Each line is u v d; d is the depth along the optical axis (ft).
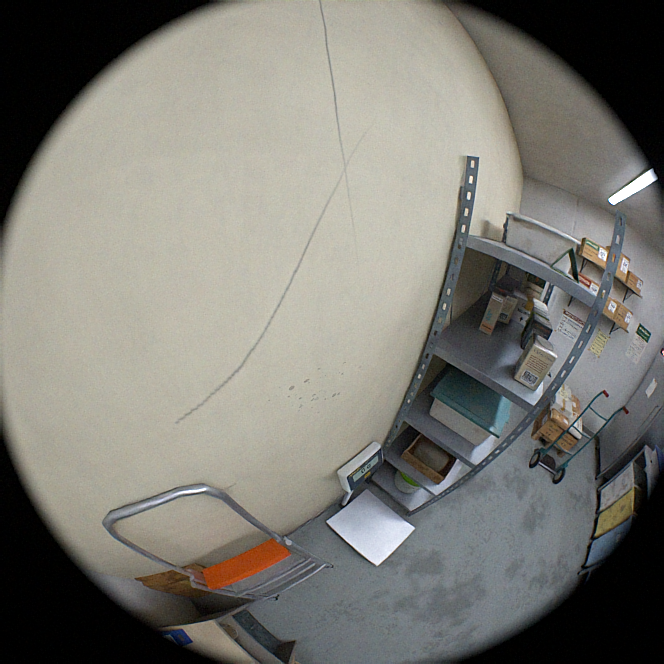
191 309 0.634
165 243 0.477
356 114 0.629
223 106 0.345
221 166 0.473
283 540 1.517
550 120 1.176
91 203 0.235
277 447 1.371
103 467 0.454
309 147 0.618
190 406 0.770
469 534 3.162
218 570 1.080
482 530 3.154
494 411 2.455
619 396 3.264
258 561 1.304
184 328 0.640
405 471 3.474
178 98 0.234
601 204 2.446
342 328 1.258
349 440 2.296
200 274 0.607
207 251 0.589
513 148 2.641
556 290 5.499
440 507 4.025
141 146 0.262
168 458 0.755
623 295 2.888
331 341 1.243
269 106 0.431
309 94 0.470
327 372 1.357
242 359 0.878
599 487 2.248
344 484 2.463
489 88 1.085
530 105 1.169
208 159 0.433
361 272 1.150
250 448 1.174
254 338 0.878
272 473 1.506
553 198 4.280
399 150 0.887
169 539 0.917
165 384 0.651
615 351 3.528
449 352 2.245
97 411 0.431
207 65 0.197
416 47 0.441
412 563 2.777
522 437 5.548
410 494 4.131
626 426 2.199
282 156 0.580
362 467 2.587
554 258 1.751
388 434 3.613
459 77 0.761
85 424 0.383
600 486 2.247
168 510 0.838
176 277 0.551
